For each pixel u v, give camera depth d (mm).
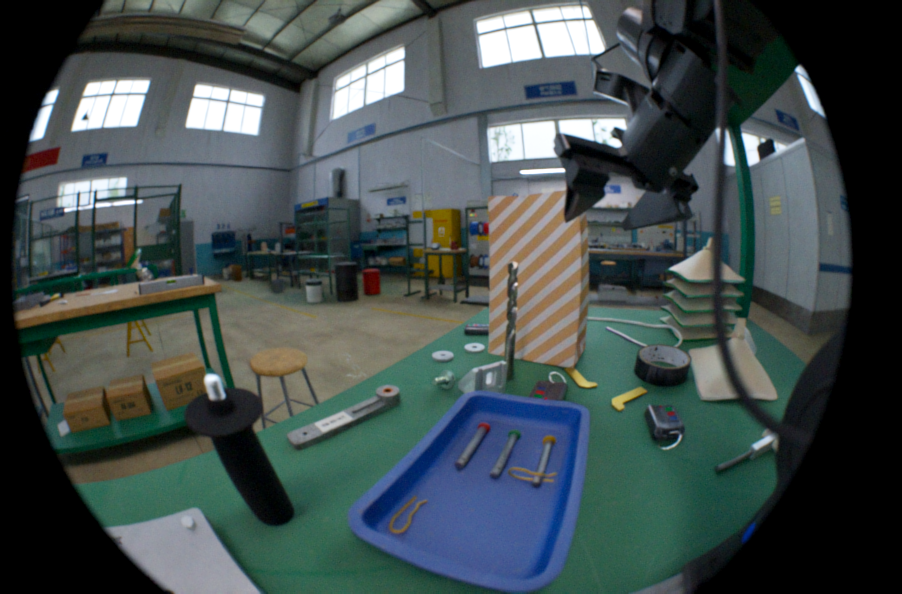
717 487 64
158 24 535
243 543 76
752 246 322
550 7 4787
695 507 63
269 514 102
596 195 175
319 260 9561
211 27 921
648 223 217
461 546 106
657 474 120
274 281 5152
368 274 4993
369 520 119
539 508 129
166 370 983
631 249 2942
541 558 82
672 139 121
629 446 167
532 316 382
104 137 3251
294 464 175
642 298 3074
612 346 393
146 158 5201
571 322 342
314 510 129
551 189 5742
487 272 6420
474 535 114
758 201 2088
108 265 3351
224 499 109
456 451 207
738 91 183
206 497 101
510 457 192
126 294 740
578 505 106
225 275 6917
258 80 8543
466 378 306
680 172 139
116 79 2734
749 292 333
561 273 353
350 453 202
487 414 258
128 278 5061
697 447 122
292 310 3918
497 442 214
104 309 541
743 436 90
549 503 132
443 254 4404
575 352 336
